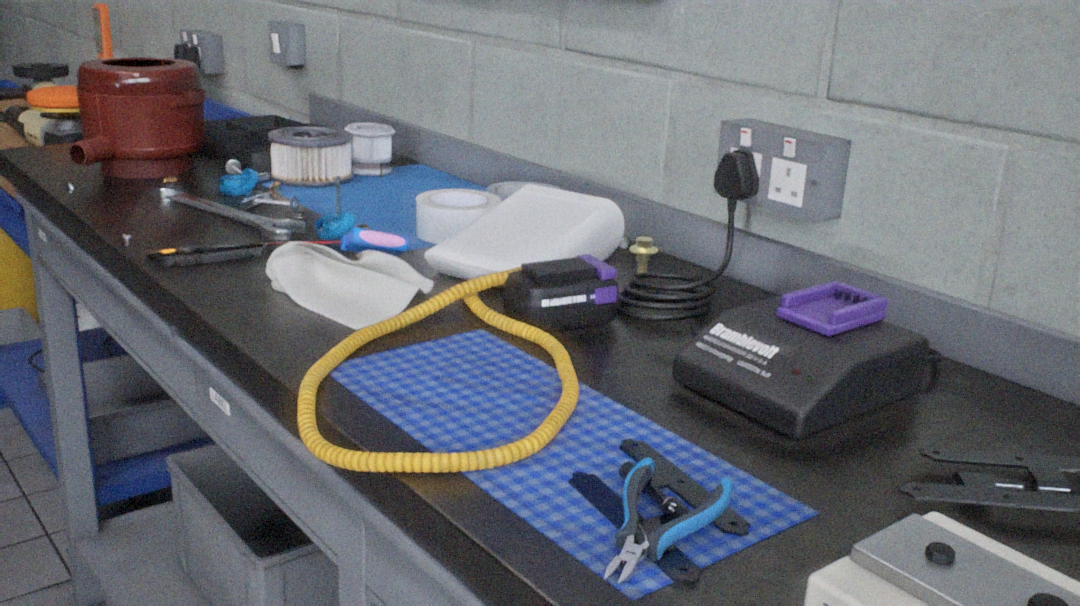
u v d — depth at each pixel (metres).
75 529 1.975
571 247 1.219
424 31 1.752
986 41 0.984
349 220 1.332
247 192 1.552
